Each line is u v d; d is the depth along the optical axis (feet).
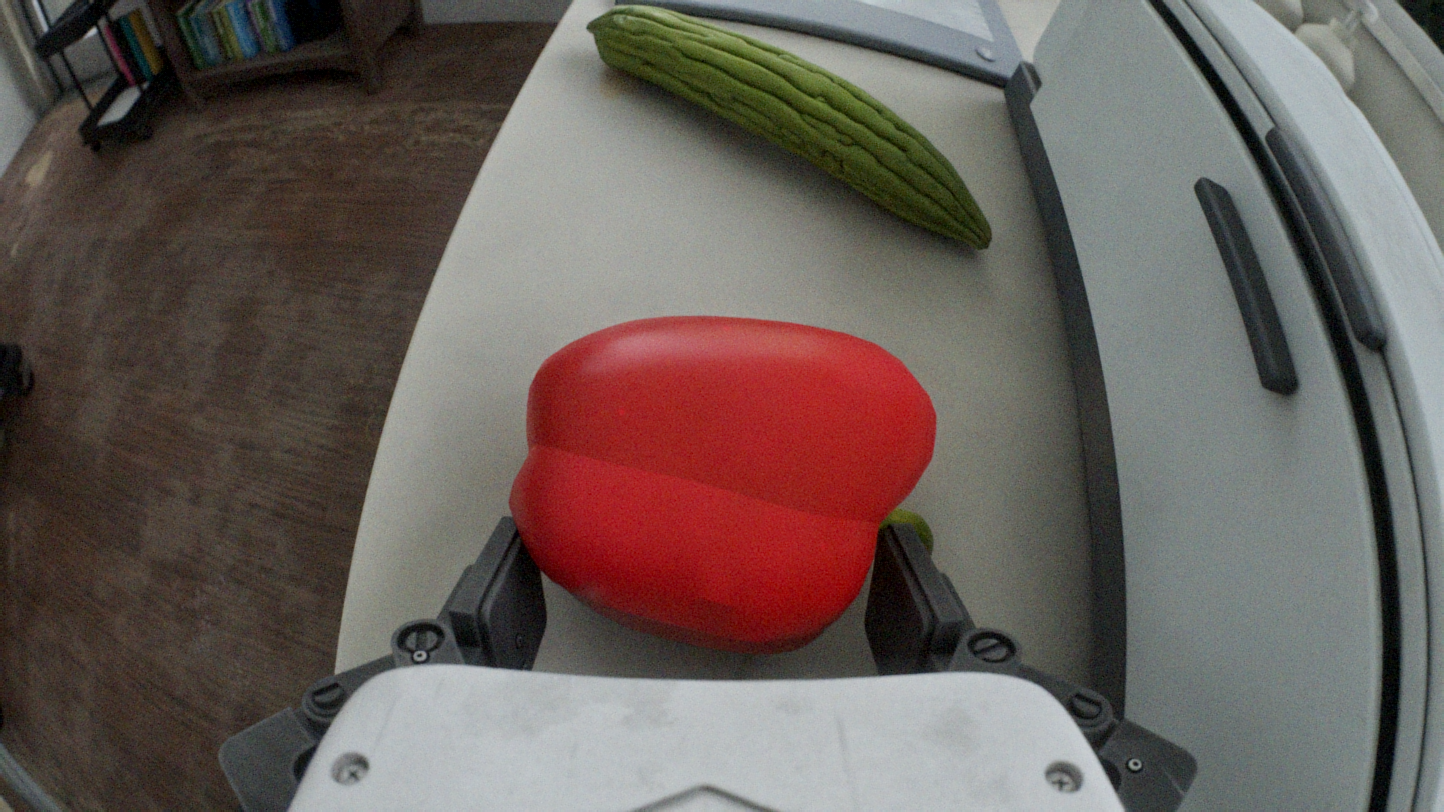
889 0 0.970
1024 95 0.836
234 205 3.422
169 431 2.708
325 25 3.726
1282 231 0.331
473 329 0.618
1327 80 0.506
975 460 0.640
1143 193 0.522
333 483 2.827
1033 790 0.179
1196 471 0.426
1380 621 0.205
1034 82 0.816
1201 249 0.435
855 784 0.188
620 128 0.762
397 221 3.529
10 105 2.791
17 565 1.938
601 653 0.512
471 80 4.150
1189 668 0.379
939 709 0.225
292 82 4.016
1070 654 0.564
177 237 3.243
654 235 0.696
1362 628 0.214
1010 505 0.624
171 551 2.440
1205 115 0.411
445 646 0.309
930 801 0.179
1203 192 0.388
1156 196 0.500
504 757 0.191
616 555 0.356
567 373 0.395
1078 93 0.639
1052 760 0.192
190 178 3.474
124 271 3.048
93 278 2.964
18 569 1.927
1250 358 0.371
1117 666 0.504
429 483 0.548
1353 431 0.259
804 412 0.364
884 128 0.668
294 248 3.348
